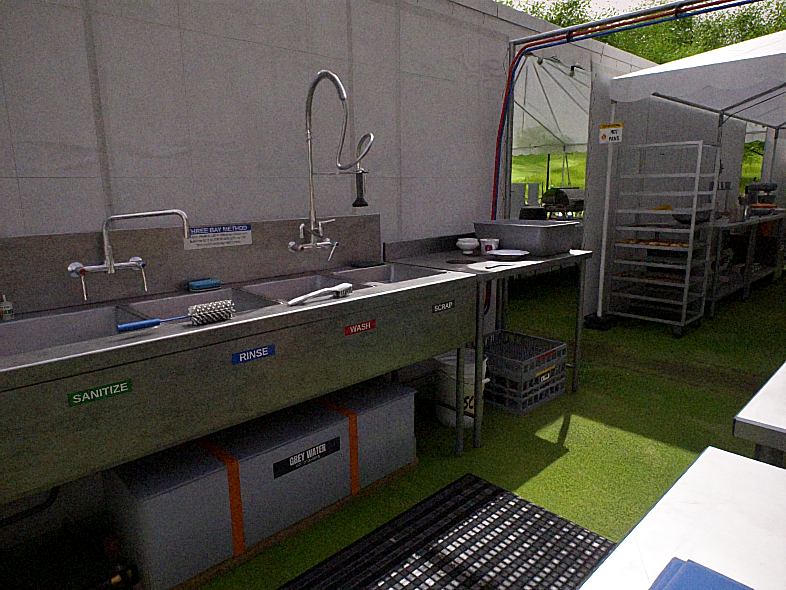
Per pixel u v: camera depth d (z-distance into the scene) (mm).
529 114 14481
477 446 2641
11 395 1224
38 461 1281
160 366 1456
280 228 2399
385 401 2241
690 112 6060
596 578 550
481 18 3342
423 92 3064
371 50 2759
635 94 4270
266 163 2427
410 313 2132
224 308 1634
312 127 2573
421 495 2252
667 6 2717
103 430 1376
